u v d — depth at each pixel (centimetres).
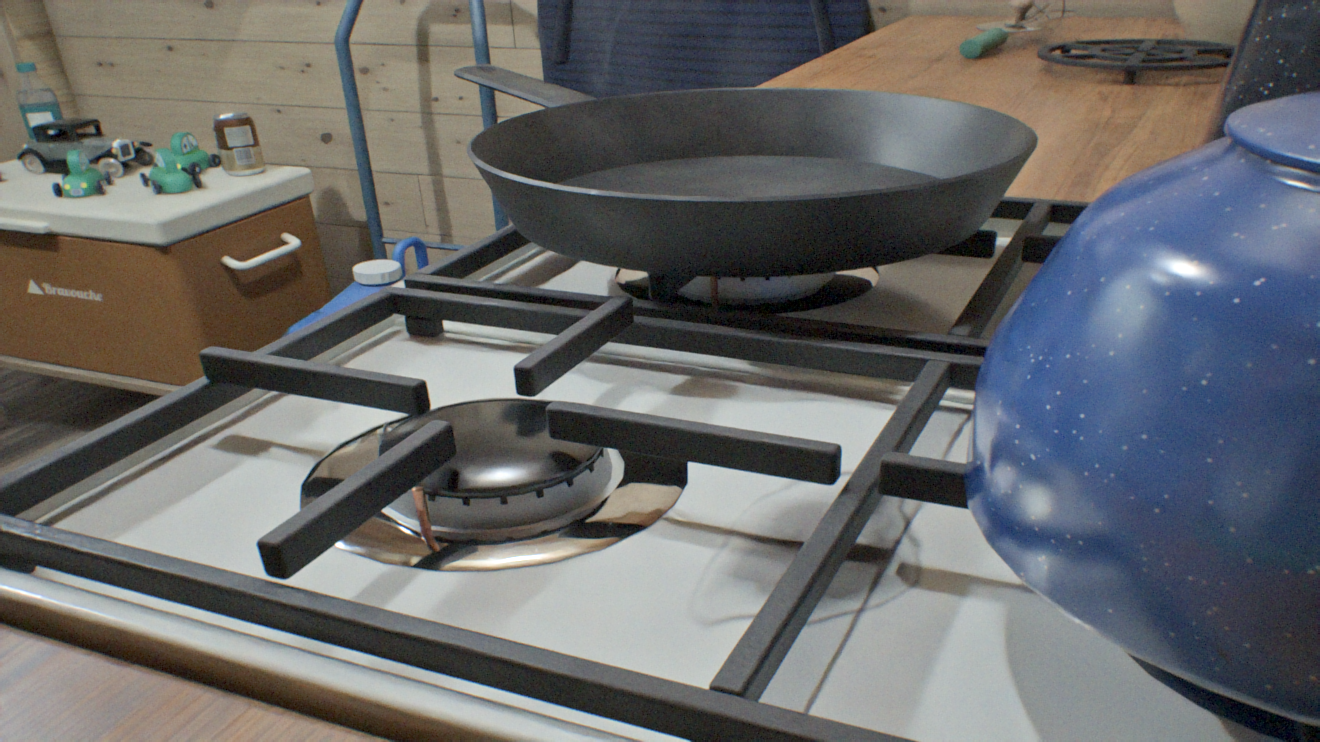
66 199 183.8
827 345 45.8
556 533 37.4
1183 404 22.5
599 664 27.8
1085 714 28.9
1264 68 43.5
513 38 182.8
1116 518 23.8
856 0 152.8
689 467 41.5
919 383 42.1
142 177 188.4
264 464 42.9
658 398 47.0
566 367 43.9
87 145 196.7
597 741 27.1
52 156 199.6
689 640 32.2
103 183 185.9
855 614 33.0
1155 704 29.1
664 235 47.8
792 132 67.8
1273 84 43.2
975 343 45.4
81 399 233.2
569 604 34.0
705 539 37.0
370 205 193.6
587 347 45.2
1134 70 102.3
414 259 215.9
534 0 177.9
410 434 40.8
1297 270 21.5
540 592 34.6
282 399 48.3
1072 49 114.5
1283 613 21.8
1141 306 23.6
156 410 42.4
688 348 48.4
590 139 65.9
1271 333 21.3
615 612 33.5
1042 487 25.6
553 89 69.6
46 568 34.8
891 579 34.5
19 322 199.4
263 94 209.1
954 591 33.9
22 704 29.8
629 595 34.3
